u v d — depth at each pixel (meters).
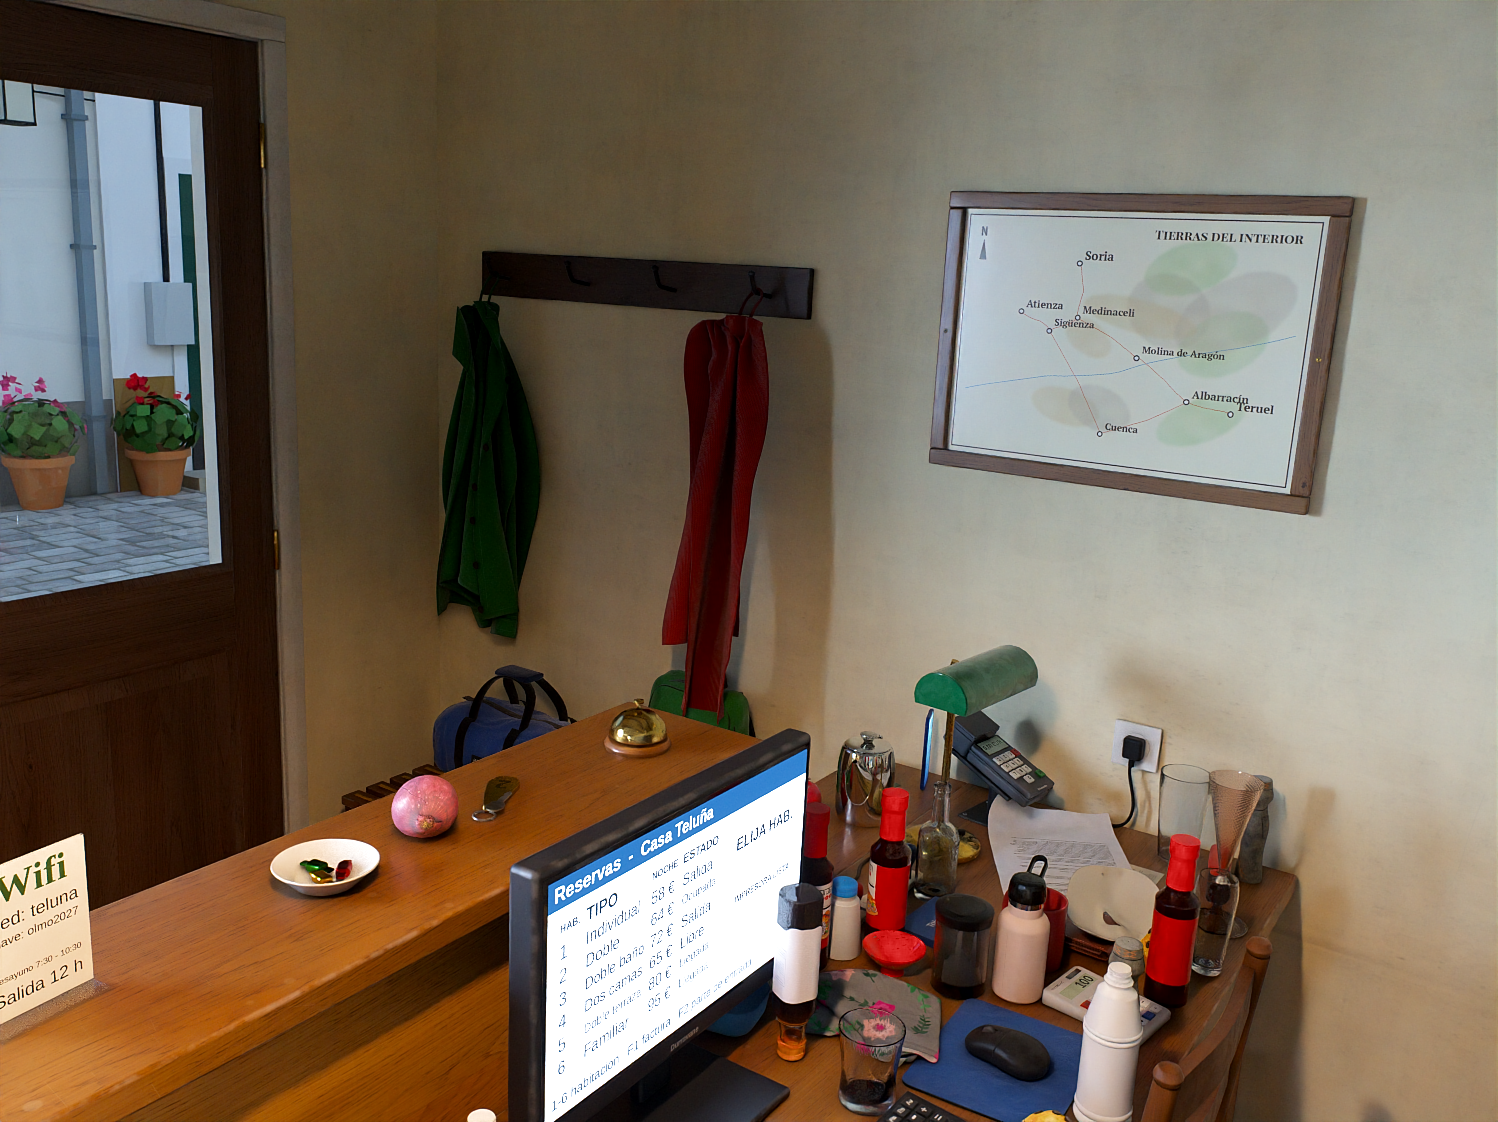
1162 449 2.231
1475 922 2.087
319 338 2.905
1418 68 1.939
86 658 2.577
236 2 2.607
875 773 2.280
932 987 1.800
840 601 2.661
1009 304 2.343
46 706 2.534
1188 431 2.201
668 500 2.874
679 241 2.742
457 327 2.916
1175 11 2.118
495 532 2.994
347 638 3.113
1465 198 1.932
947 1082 1.587
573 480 3.022
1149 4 2.139
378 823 1.513
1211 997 1.812
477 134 3.013
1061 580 2.386
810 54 2.503
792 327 2.621
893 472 2.544
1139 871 2.187
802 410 2.639
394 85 2.962
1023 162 2.302
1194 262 2.152
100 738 2.634
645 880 1.364
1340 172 2.020
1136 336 2.225
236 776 2.925
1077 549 2.360
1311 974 2.248
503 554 3.016
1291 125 2.048
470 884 1.379
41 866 1.102
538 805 1.584
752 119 2.596
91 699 2.607
